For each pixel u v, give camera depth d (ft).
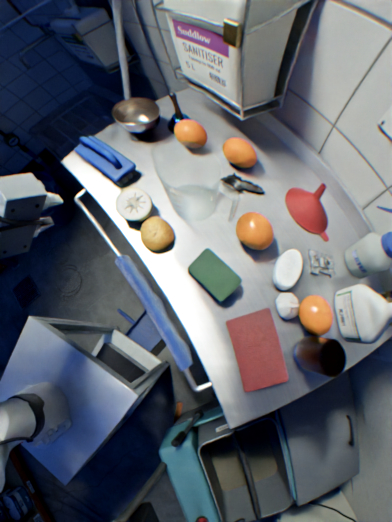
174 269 1.430
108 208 1.542
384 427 0.828
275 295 1.098
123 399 1.998
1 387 2.720
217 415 2.670
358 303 0.544
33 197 0.880
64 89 2.253
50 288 5.190
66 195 4.050
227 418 1.447
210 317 1.381
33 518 6.028
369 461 1.157
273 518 3.443
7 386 2.667
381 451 0.882
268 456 2.550
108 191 1.498
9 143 3.242
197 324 1.440
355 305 0.579
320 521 2.044
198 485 2.470
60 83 2.074
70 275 4.868
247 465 1.969
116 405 2.043
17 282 5.618
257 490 2.502
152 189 1.328
